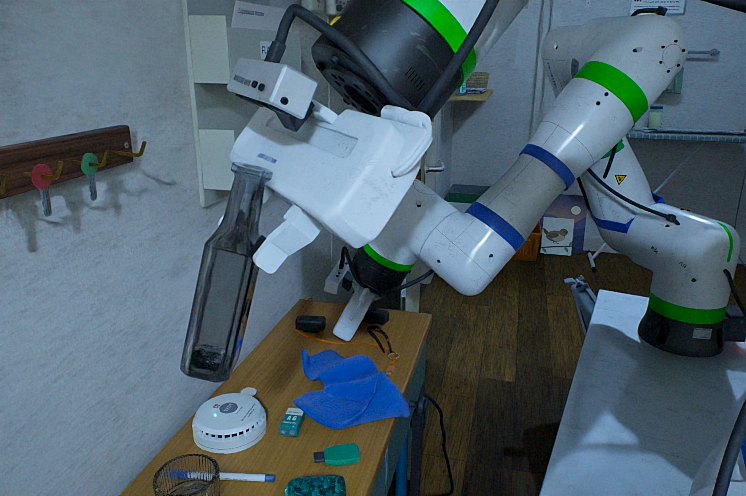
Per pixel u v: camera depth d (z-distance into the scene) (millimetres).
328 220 330
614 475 788
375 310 1165
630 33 884
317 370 981
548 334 2858
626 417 913
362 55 363
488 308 3140
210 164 860
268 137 445
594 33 954
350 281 1063
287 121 394
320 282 1488
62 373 638
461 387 2403
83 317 662
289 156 402
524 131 3929
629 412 925
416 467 1318
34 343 596
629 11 3546
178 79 801
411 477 1330
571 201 3952
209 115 873
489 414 2227
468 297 3277
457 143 4067
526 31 3731
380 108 406
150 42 735
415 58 377
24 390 588
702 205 3798
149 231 768
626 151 1148
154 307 794
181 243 845
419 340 1107
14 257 562
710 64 3535
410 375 996
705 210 3803
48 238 601
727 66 3516
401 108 368
